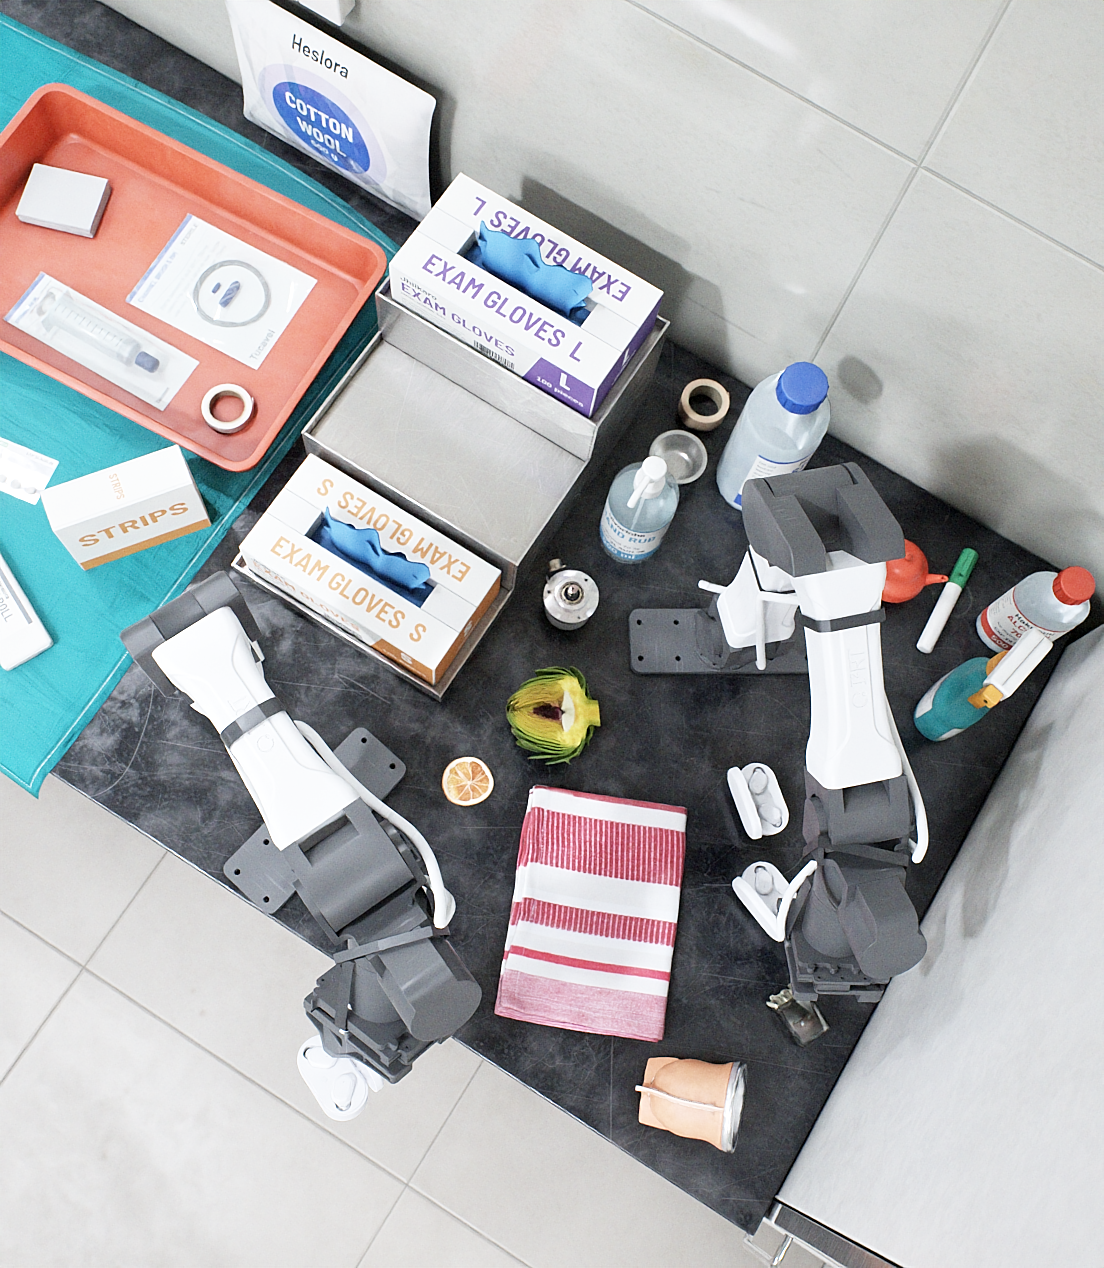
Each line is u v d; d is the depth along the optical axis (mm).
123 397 1502
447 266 1316
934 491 1544
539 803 1390
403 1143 2087
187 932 2153
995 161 1075
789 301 1389
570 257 1329
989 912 1225
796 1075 1352
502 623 1464
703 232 1371
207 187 1557
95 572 1446
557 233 1335
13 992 2108
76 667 1415
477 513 1403
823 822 1104
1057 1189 810
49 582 1439
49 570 1442
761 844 1416
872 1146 1153
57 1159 2045
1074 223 1084
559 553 1492
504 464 1421
